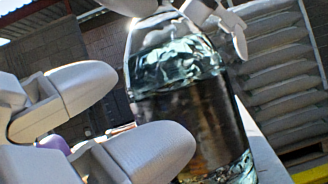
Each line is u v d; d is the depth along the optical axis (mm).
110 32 8018
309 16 4192
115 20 7968
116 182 98
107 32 8028
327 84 4250
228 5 4318
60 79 139
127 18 7925
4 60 6335
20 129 126
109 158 104
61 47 6141
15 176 76
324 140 2203
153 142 108
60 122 138
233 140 180
